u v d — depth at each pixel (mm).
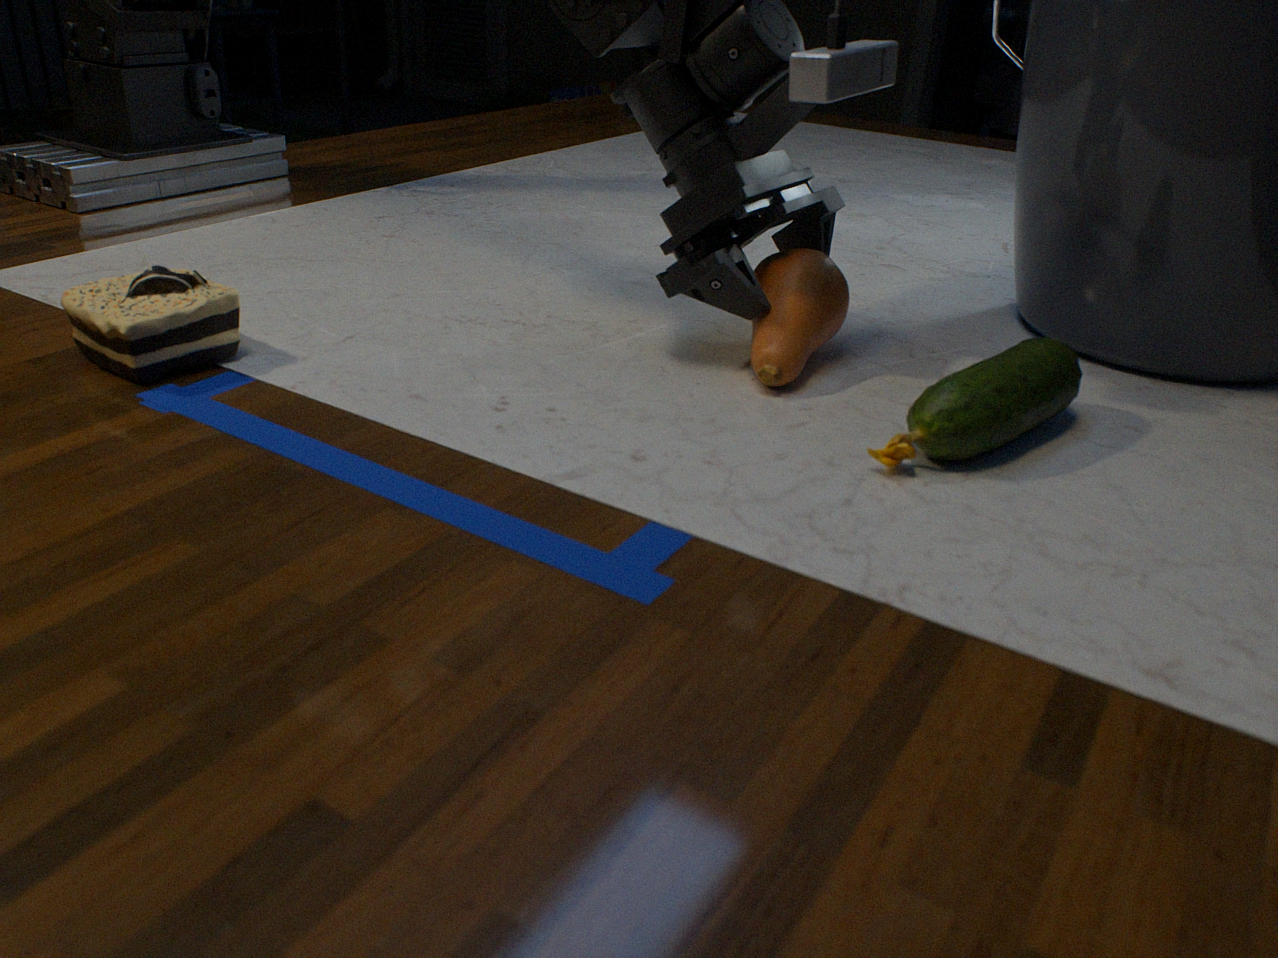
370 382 617
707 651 404
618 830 322
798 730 367
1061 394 584
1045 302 723
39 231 862
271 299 738
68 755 338
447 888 299
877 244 963
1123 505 528
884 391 646
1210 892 313
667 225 665
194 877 298
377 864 305
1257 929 302
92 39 937
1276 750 371
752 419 598
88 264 787
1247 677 405
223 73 5458
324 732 353
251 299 736
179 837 310
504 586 437
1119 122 624
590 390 623
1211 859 324
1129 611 442
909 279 867
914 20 5236
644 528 485
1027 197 715
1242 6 558
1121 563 477
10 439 531
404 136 1323
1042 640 420
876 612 434
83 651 385
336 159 1177
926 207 1111
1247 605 451
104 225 888
